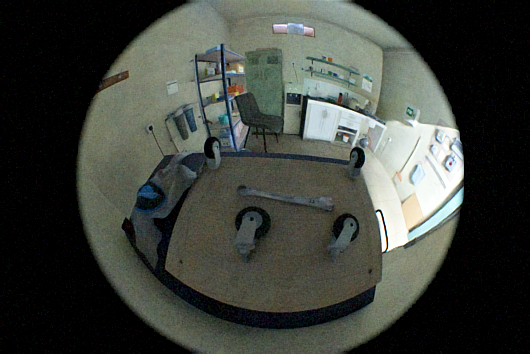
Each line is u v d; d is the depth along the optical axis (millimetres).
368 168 1513
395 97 646
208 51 504
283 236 147
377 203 1037
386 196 1081
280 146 1859
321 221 159
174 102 627
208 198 190
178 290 69
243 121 1334
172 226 175
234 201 188
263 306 69
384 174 1406
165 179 222
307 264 115
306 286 90
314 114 1606
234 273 106
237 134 1802
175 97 609
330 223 155
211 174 231
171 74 385
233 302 70
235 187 208
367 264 87
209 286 83
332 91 1548
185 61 425
